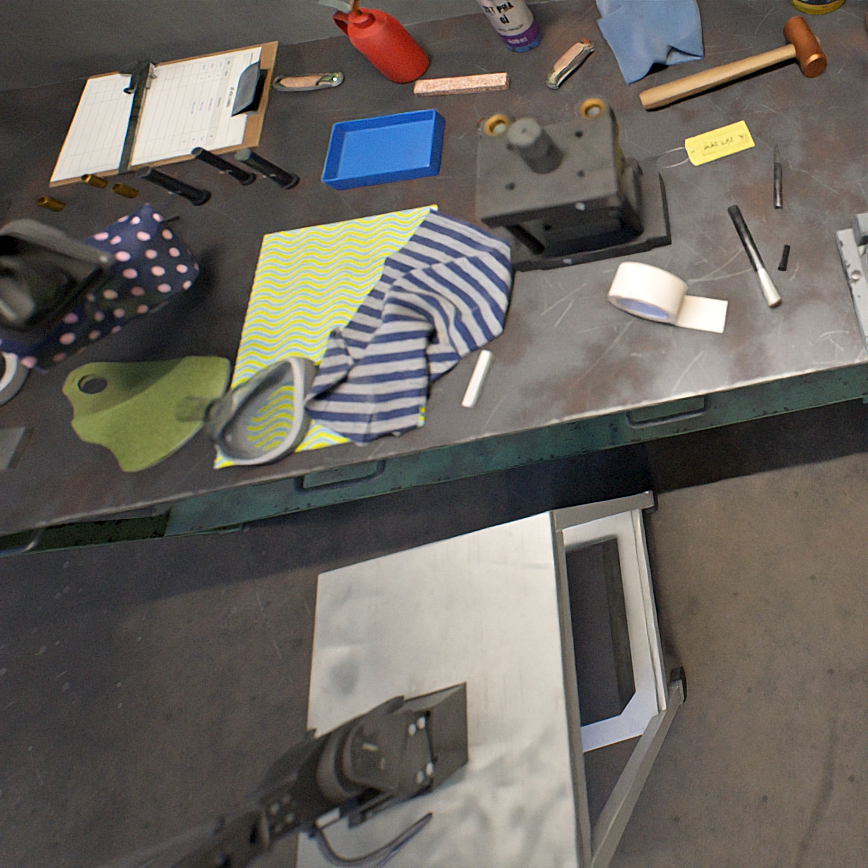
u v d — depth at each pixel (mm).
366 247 683
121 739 1183
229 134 758
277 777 465
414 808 607
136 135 762
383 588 696
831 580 1255
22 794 1150
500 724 635
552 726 632
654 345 619
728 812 1098
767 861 1066
